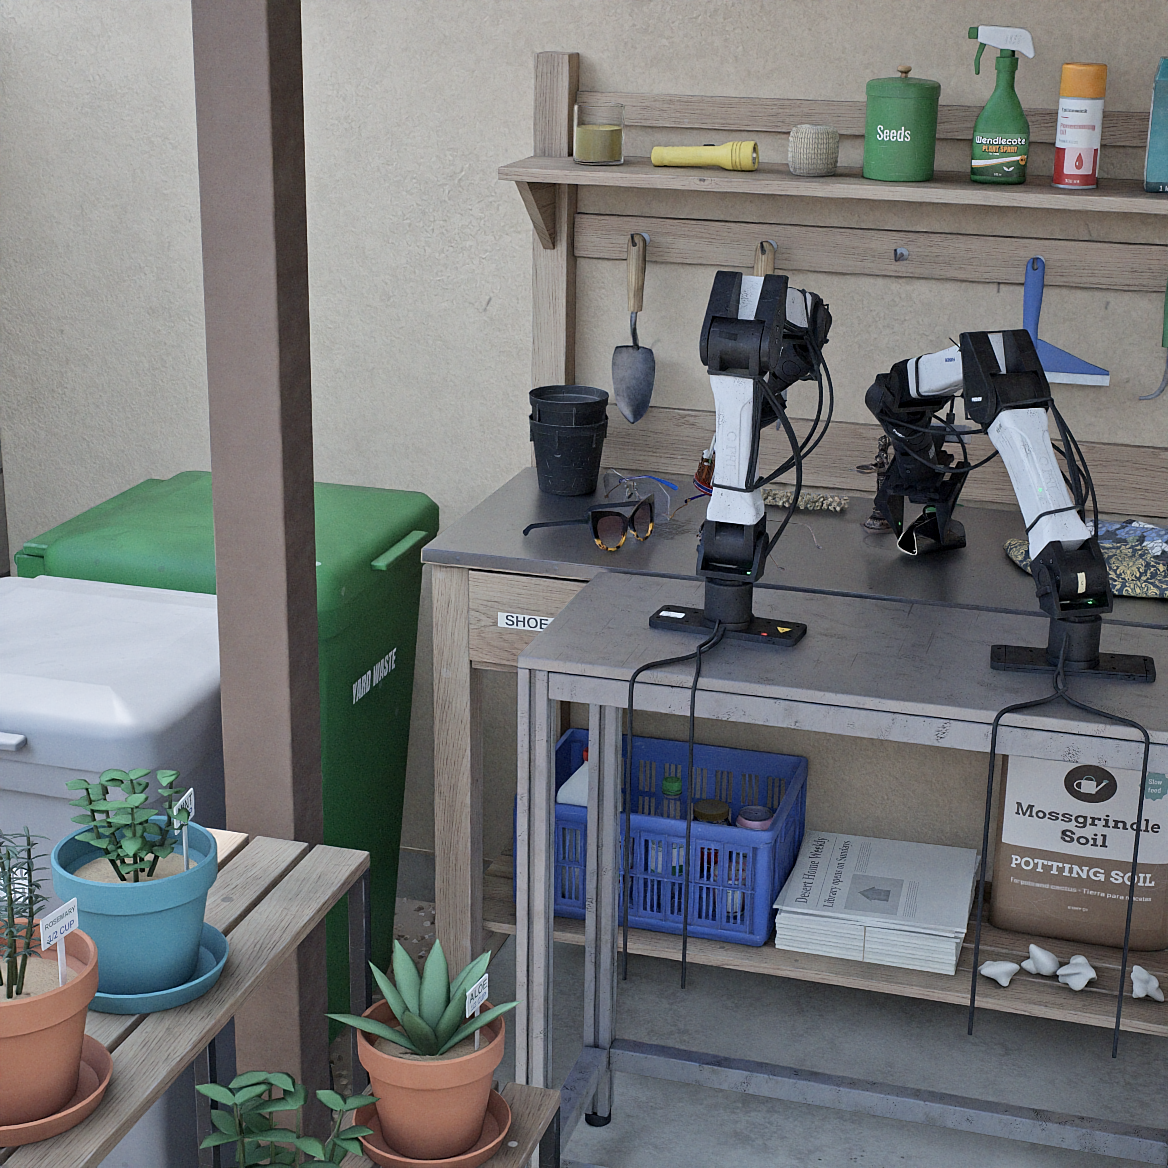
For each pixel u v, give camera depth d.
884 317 3.305
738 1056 3.362
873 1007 3.520
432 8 3.371
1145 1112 3.224
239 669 2.422
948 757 3.493
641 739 3.514
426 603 3.694
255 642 2.405
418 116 3.431
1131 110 3.106
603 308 3.436
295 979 2.529
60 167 3.650
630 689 2.529
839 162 3.254
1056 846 3.217
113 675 2.493
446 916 3.235
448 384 3.557
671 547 3.053
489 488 3.592
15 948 1.768
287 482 2.346
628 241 3.305
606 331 3.446
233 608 2.400
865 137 3.081
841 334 3.333
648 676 2.548
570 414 3.259
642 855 3.235
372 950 3.446
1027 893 3.254
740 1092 3.260
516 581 3.012
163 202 3.612
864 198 3.019
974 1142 3.137
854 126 3.203
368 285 3.546
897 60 3.183
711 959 3.200
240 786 2.469
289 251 2.288
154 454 3.765
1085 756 2.419
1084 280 3.167
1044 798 3.197
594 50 3.314
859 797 3.562
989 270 3.204
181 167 3.582
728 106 3.250
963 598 2.843
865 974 3.148
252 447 2.331
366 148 3.474
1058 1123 2.941
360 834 3.284
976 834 3.519
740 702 2.525
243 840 2.310
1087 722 2.405
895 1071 3.326
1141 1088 3.289
